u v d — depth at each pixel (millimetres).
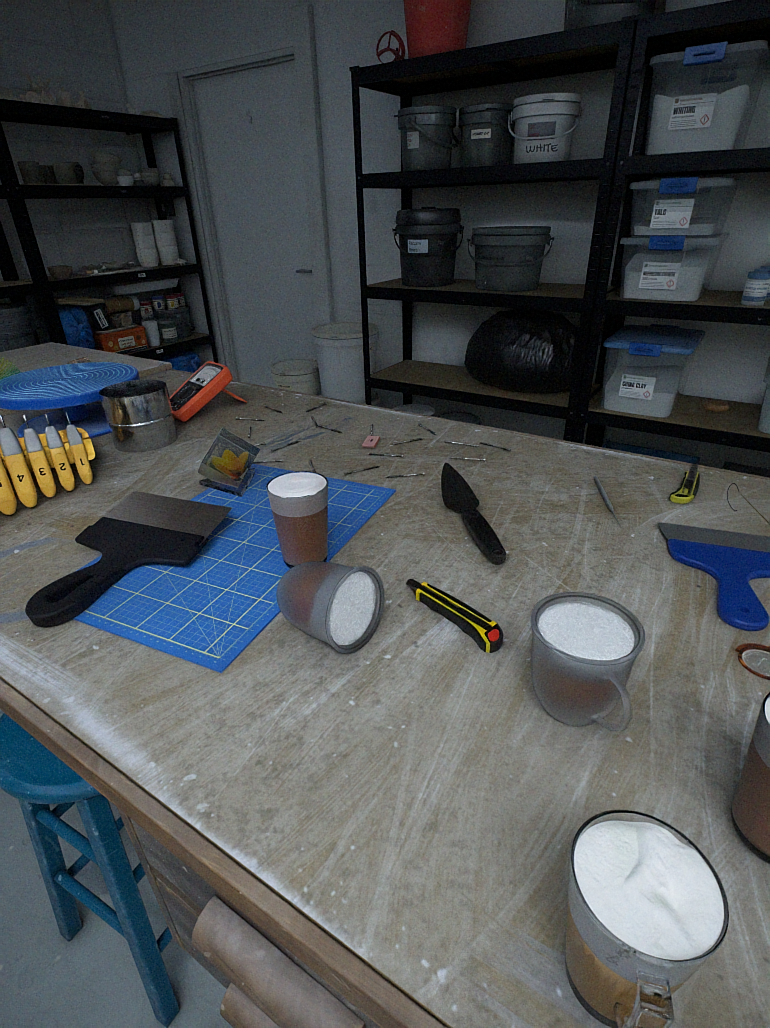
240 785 459
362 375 2962
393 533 805
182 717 523
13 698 549
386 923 368
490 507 866
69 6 3062
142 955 952
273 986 448
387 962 349
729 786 447
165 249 3541
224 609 658
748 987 333
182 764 478
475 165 2266
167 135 3379
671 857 296
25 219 2747
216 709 530
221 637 615
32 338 2959
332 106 2752
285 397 1398
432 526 820
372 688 548
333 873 397
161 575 723
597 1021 321
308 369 3098
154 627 633
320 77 2723
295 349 3635
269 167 3162
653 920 271
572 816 429
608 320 2446
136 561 732
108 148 3414
